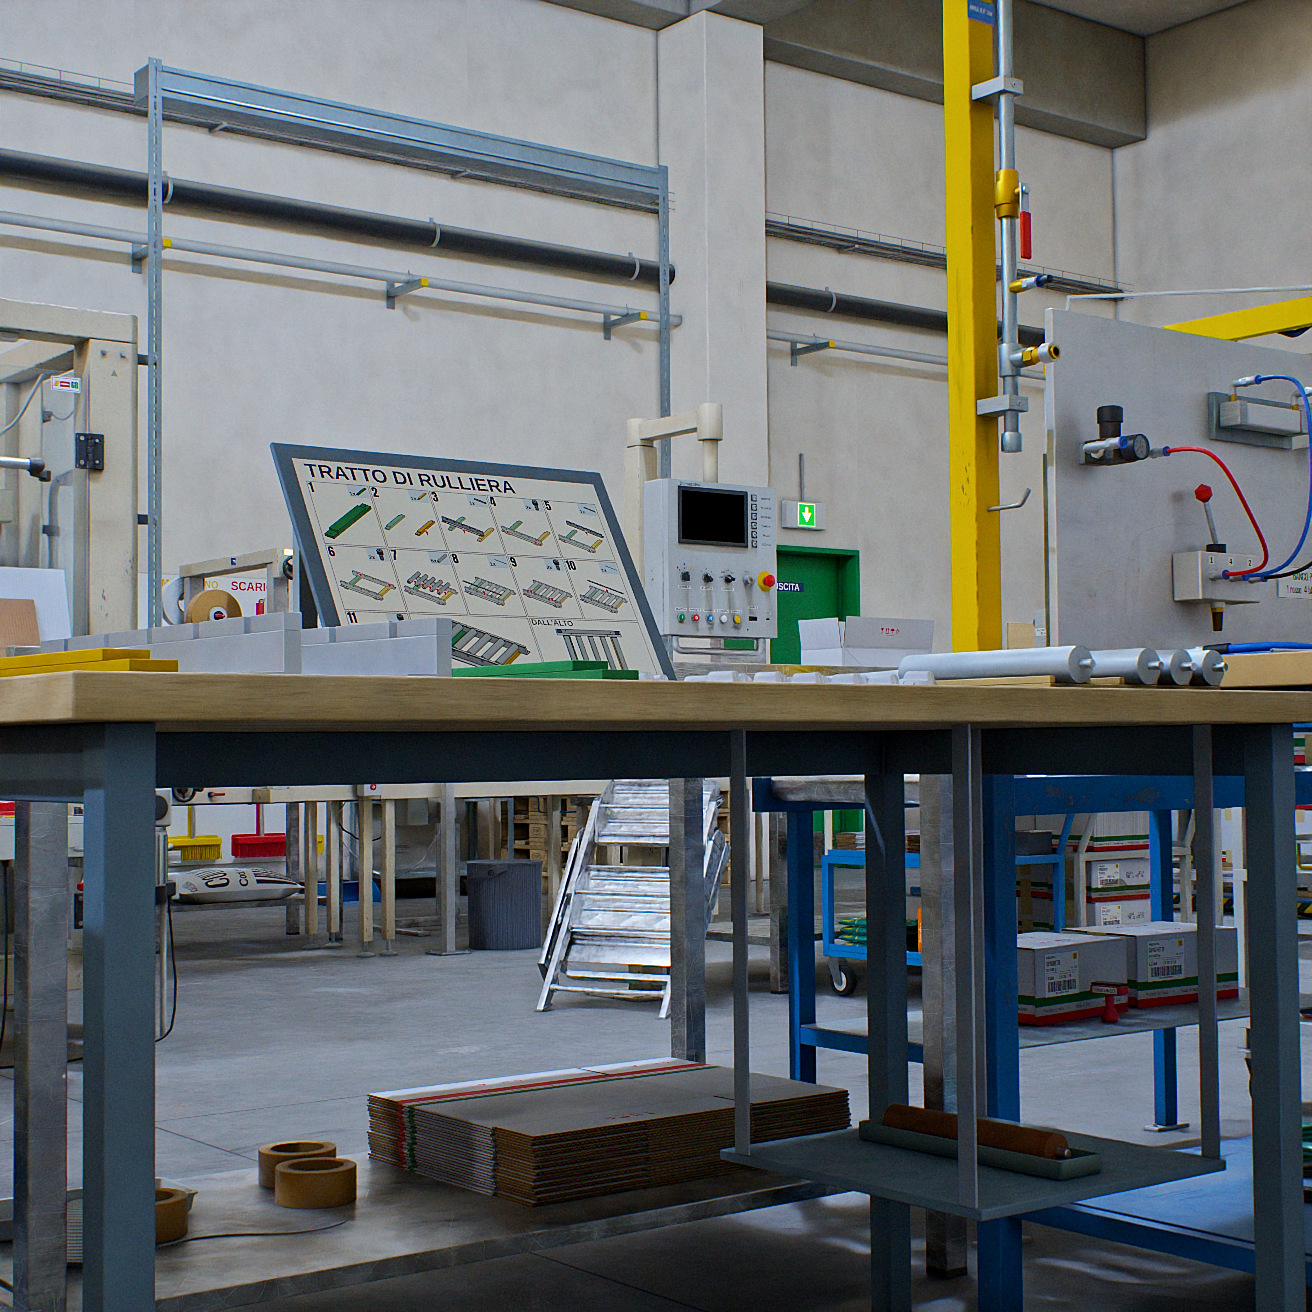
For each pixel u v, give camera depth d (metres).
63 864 2.260
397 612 2.285
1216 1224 2.622
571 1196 2.788
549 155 6.745
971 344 2.845
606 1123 2.843
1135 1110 4.464
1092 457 2.850
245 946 8.458
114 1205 1.472
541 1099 3.043
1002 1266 2.805
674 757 2.604
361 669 1.742
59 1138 2.245
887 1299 2.794
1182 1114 4.411
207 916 10.042
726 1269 3.131
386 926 8.029
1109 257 15.279
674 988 3.592
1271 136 14.236
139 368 10.573
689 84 12.461
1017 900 6.609
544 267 12.149
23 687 1.500
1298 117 14.064
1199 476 3.039
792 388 13.308
